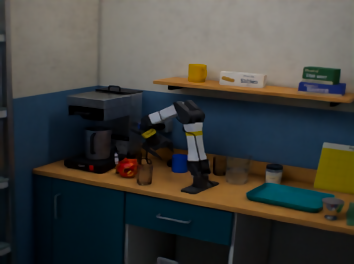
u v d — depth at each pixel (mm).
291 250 2797
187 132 2482
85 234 2701
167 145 2793
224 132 2816
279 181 2633
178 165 2742
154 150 2736
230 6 2652
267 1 2573
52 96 2770
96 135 2731
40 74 2668
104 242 2663
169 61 2854
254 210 2284
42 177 2733
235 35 2675
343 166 2561
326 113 2577
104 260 2689
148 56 2899
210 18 2708
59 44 2742
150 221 2523
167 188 2518
